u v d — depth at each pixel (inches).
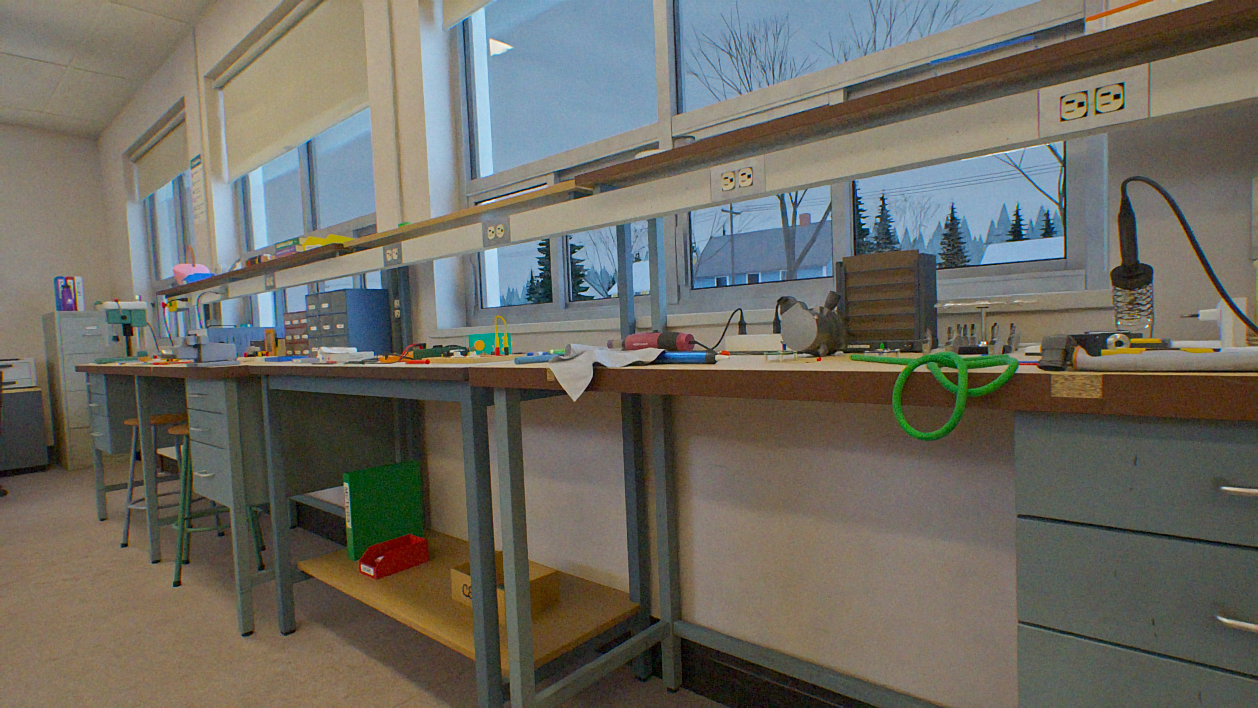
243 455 84.74
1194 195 38.86
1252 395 20.95
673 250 71.08
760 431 59.84
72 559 118.59
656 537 69.22
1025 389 25.18
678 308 71.39
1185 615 23.95
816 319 40.41
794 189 46.55
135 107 196.58
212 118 155.62
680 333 52.47
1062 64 34.69
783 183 46.08
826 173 43.93
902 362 31.63
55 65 172.97
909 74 55.22
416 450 97.37
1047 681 27.07
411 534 86.12
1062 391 24.44
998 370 26.53
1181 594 23.98
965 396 25.48
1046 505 26.63
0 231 214.73
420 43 92.25
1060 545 26.41
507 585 51.18
